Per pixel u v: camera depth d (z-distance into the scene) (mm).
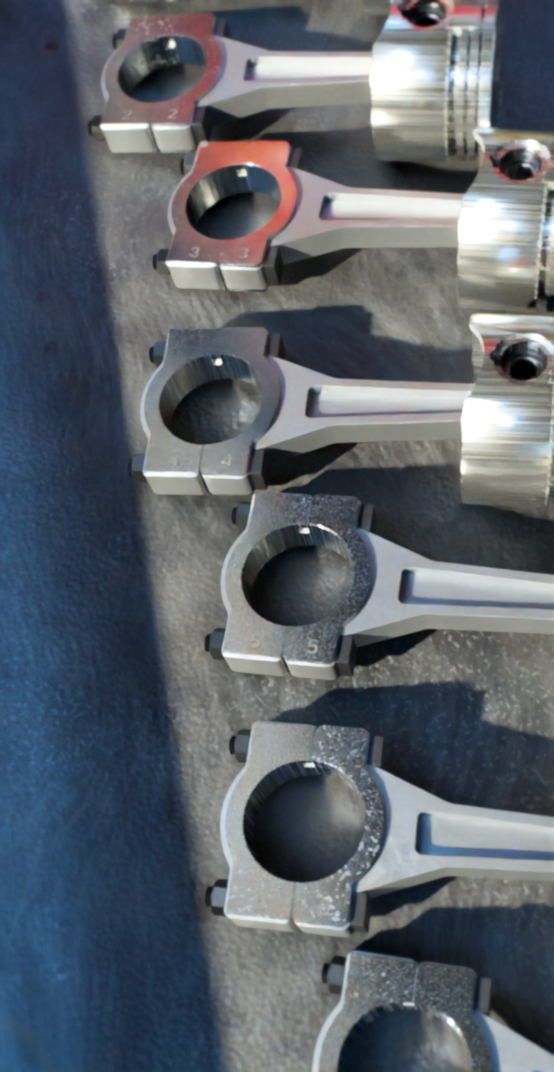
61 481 587
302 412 567
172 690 545
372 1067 482
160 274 630
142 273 637
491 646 554
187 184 635
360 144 674
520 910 507
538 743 536
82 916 505
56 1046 484
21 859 514
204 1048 484
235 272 610
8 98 686
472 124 610
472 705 543
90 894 508
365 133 677
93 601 562
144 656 551
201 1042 485
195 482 567
